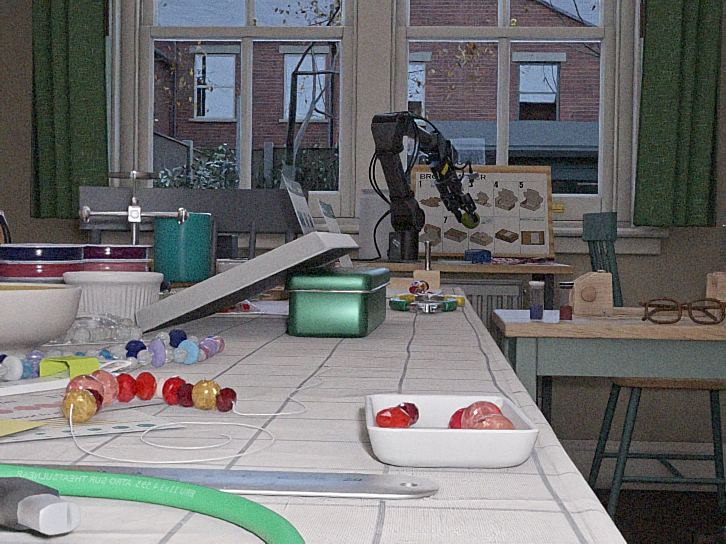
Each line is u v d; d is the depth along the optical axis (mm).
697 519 3433
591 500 291
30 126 3960
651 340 1725
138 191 2072
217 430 392
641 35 3660
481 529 262
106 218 2060
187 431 389
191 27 4009
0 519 245
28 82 3957
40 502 240
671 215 3627
